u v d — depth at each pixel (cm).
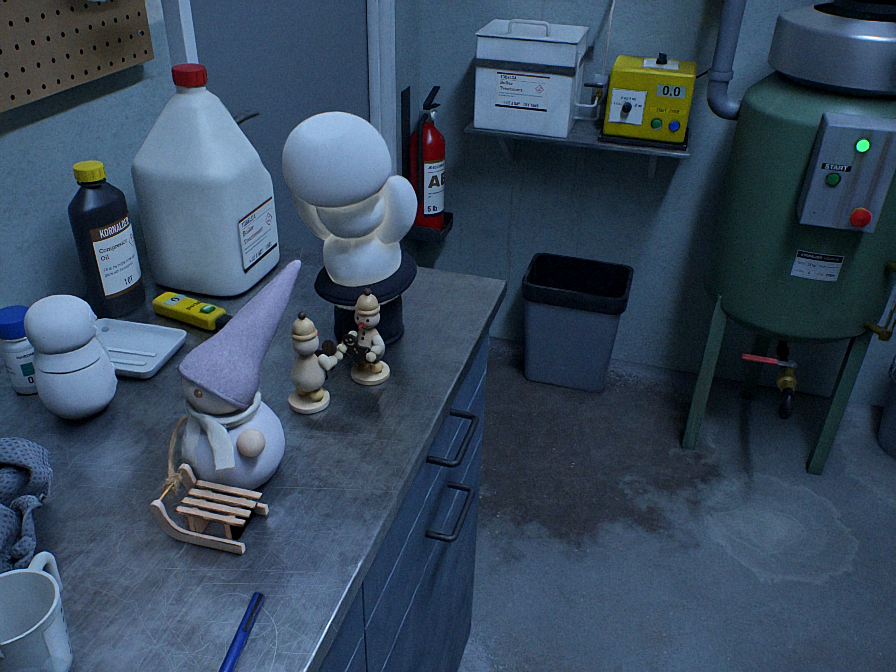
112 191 99.7
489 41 200.7
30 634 55.0
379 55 207.0
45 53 93.5
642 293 248.3
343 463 81.7
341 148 82.5
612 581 183.0
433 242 239.1
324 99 186.6
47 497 73.4
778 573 186.3
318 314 107.4
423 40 227.6
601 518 200.2
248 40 150.1
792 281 182.0
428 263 265.7
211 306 103.4
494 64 203.0
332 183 83.5
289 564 70.1
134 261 105.2
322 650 63.9
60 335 79.7
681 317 248.6
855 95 165.4
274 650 62.6
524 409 238.3
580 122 220.5
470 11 219.6
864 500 208.2
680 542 193.9
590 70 218.3
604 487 209.9
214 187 101.7
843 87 162.2
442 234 239.0
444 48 227.0
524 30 204.4
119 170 113.3
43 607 61.0
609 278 245.5
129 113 113.2
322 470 80.7
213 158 101.4
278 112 166.2
